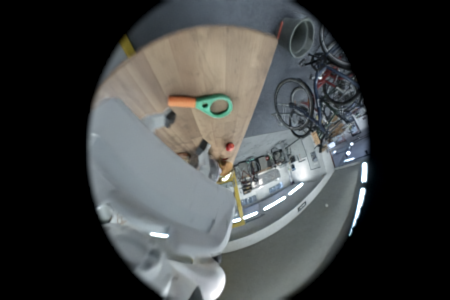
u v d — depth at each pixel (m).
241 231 2.413
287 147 5.681
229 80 0.136
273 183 5.514
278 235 1.200
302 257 0.471
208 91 0.147
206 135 0.288
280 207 3.026
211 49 0.079
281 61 0.622
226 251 1.199
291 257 0.576
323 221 0.725
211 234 0.063
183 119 0.190
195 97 0.149
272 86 0.977
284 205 2.996
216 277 0.117
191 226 0.057
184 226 0.053
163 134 0.206
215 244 0.055
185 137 0.260
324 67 0.322
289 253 0.659
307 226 0.924
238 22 0.316
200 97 0.153
